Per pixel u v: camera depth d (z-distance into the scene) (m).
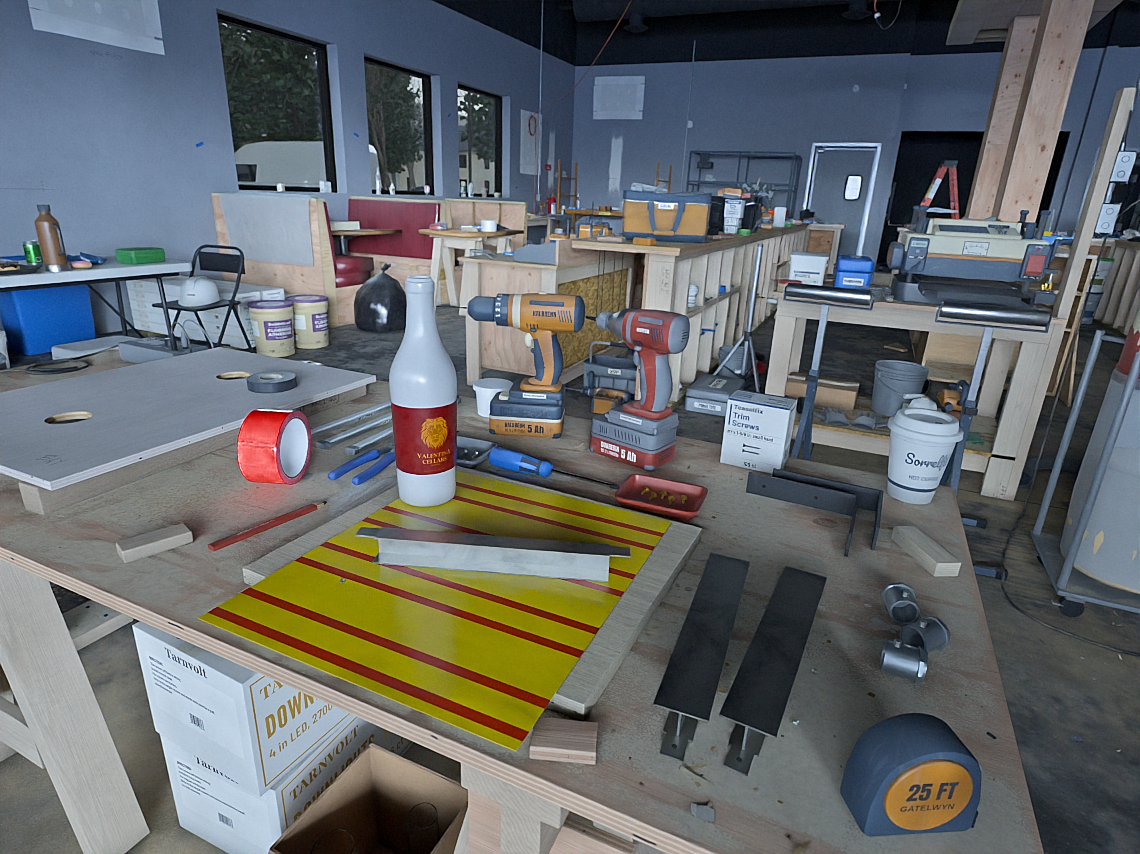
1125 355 1.919
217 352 1.403
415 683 0.531
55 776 1.113
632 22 9.067
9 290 2.931
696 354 4.178
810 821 0.448
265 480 0.885
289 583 0.657
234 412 1.044
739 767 0.487
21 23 4.319
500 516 0.811
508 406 1.117
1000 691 0.579
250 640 0.574
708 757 0.496
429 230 6.384
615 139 11.609
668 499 0.907
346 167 7.108
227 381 1.204
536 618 0.619
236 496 0.875
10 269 2.952
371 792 1.183
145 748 1.421
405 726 0.520
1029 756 1.500
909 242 2.745
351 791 1.126
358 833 1.168
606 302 4.576
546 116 10.904
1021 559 2.357
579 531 0.783
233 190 5.930
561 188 11.866
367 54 7.144
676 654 0.569
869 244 10.418
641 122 11.339
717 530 0.840
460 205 8.780
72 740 1.126
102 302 5.081
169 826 1.252
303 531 0.794
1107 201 2.438
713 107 10.790
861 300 2.435
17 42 4.318
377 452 1.009
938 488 0.996
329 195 6.960
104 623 1.755
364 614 0.614
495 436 1.130
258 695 1.018
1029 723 1.598
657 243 3.558
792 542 0.818
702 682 0.537
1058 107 4.177
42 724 1.089
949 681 0.588
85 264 3.186
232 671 1.009
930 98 9.685
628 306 4.942
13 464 0.825
